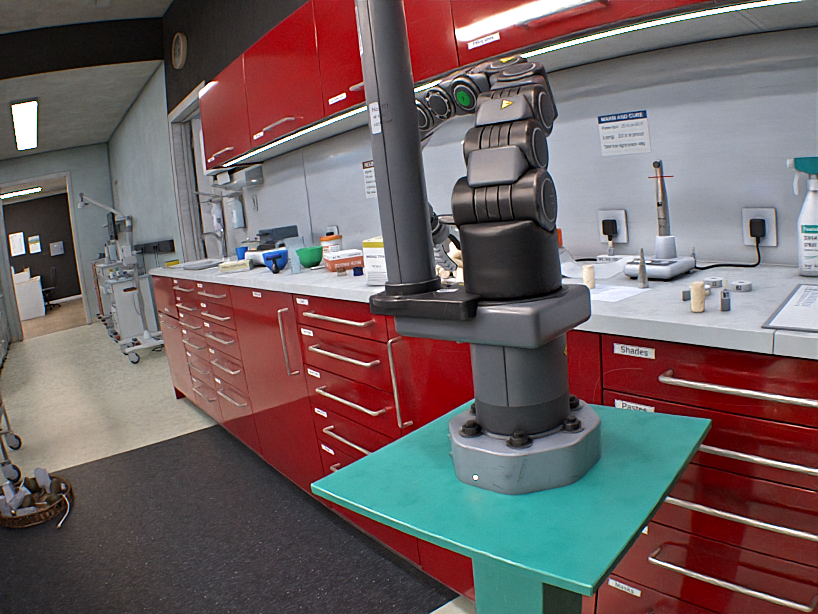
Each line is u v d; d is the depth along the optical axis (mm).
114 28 4045
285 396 1974
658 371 805
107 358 5150
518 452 525
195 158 4505
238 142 2386
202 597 1537
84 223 7411
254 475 2422
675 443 575
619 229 1387
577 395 944
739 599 721
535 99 548
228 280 2177
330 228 2524
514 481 528
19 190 9842
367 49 548
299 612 1467
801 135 955
